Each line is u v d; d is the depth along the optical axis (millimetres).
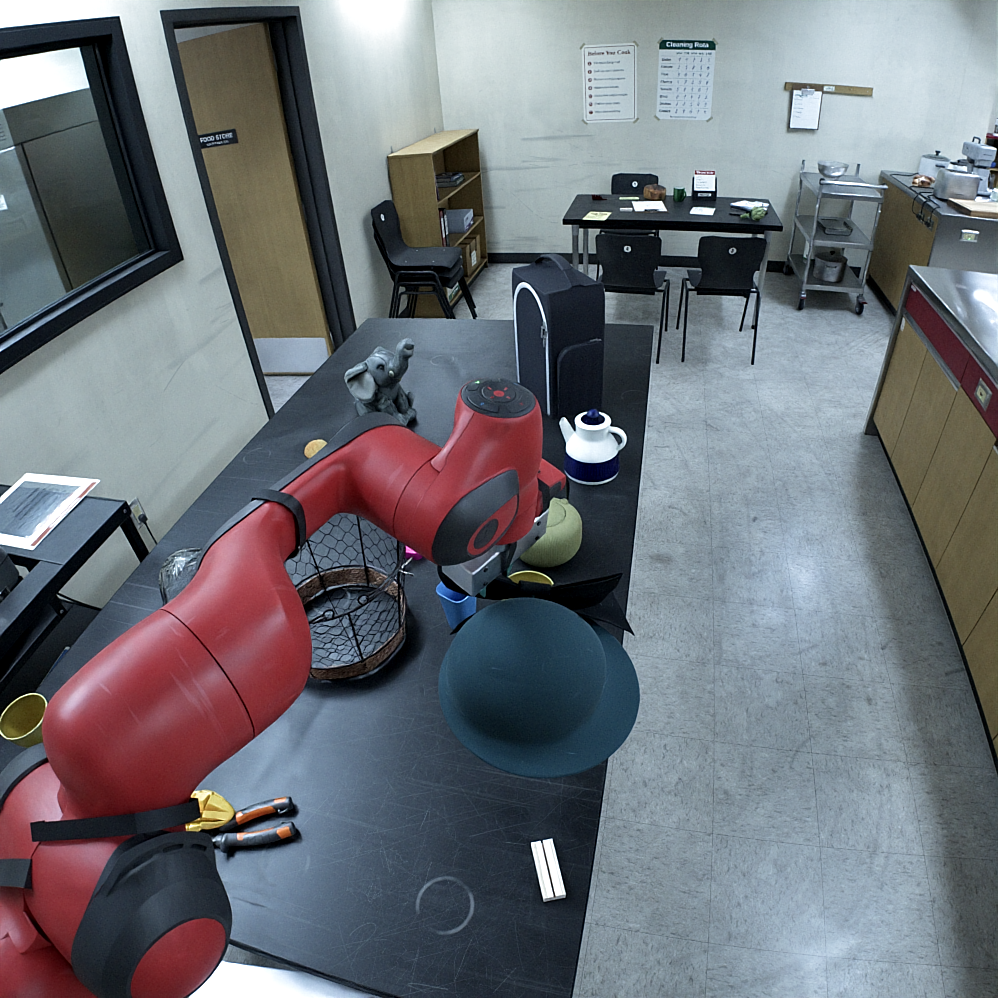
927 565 2373
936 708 1876
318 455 566
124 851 317
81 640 1210
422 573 1302
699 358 3892
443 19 4430
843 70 3988
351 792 933
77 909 298
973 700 1876
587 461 1455
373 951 748
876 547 2481
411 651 1144
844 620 2206
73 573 1274
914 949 1338
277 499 510
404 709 1048
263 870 839
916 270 2509
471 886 811
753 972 1364
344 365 2114
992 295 2275
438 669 1109
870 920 1415
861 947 1367
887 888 1471
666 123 4573
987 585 1815
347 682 1099
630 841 1672
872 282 4773
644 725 1960
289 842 872
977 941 1319
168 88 2094
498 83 4668
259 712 387
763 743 1866
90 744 317
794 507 2720
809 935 1413
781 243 4923
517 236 5454
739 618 2264
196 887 327
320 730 1024
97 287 1998
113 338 2073
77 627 1754
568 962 724
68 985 317
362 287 3948
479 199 5187
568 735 782
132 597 1303
